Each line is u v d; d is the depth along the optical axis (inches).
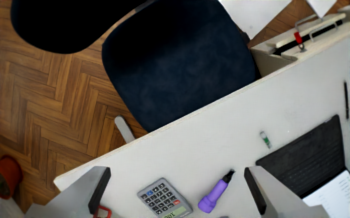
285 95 23.76
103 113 54.45
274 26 48.71
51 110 54.34
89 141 56.42
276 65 37.33
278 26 48.67
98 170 4.37
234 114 24.36
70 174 26.53
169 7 30.17
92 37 23.06
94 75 52.04
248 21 48.10
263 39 49.62
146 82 32.87
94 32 22.27
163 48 31.74
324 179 26.29
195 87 33.07
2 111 54.49
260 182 3.88
